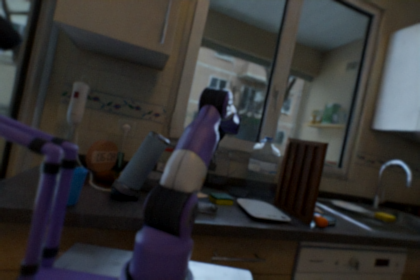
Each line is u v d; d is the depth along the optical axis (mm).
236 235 779
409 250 1105
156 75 1264
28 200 642
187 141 412
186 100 1332
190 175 382
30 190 713
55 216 362
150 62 1137
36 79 1054
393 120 1593
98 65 1176
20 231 627
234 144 1439
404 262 1076
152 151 799
